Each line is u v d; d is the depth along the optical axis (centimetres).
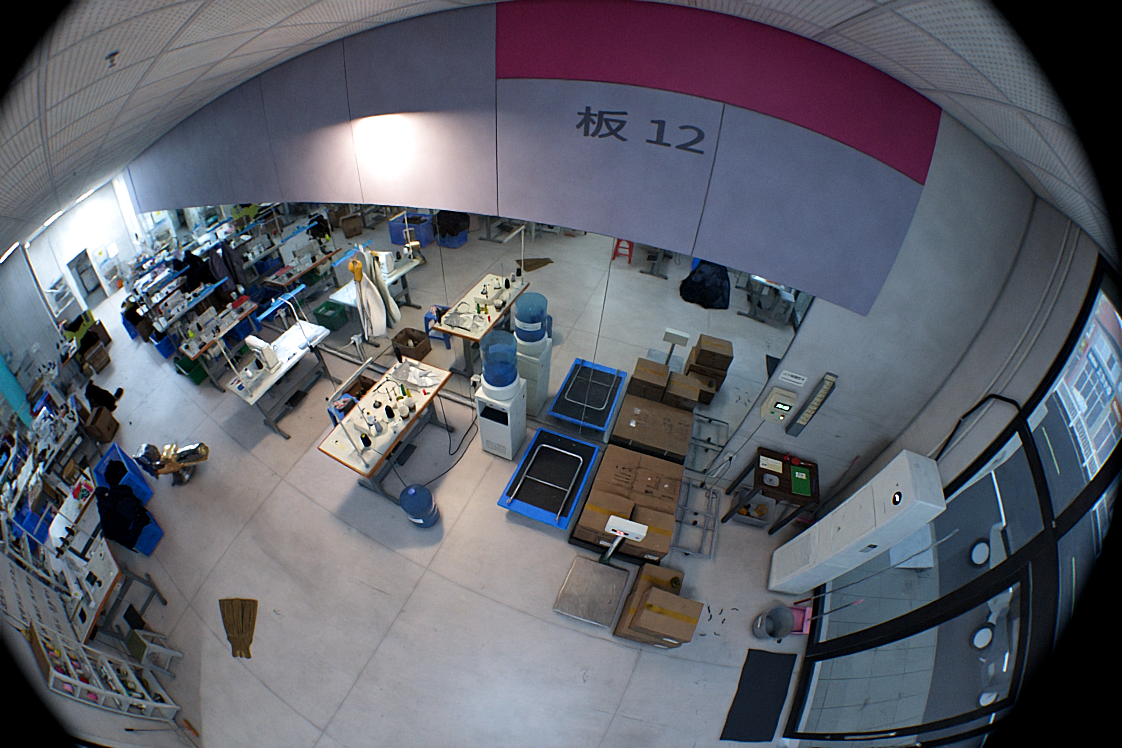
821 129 115.8
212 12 44.3
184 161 312.2
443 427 367.7
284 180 274.9
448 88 176.3
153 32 30.9
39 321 267.3
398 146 216.2
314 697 167.9
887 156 103.5
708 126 143.6
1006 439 80.0
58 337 331.3
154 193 409.0
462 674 202.4
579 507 310.4
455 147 204.3
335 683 181.6
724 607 234.7
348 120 211.5
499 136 190.1
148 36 30.9
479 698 188.7
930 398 164.9
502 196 218.2
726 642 211.6
